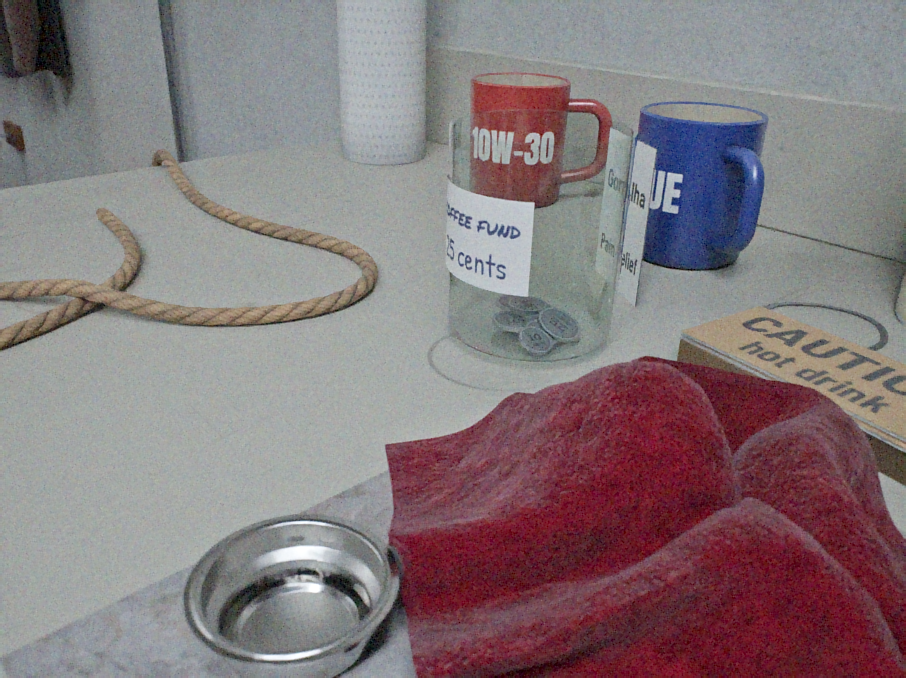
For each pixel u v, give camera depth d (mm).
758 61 602
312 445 327
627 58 685
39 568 259
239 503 292
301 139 1099
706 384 315
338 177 719
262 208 627
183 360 392
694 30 633
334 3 961
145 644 230
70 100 1735
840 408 300
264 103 1144
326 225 591
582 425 253
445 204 648
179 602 245
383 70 726
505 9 769
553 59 723
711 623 211
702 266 518
